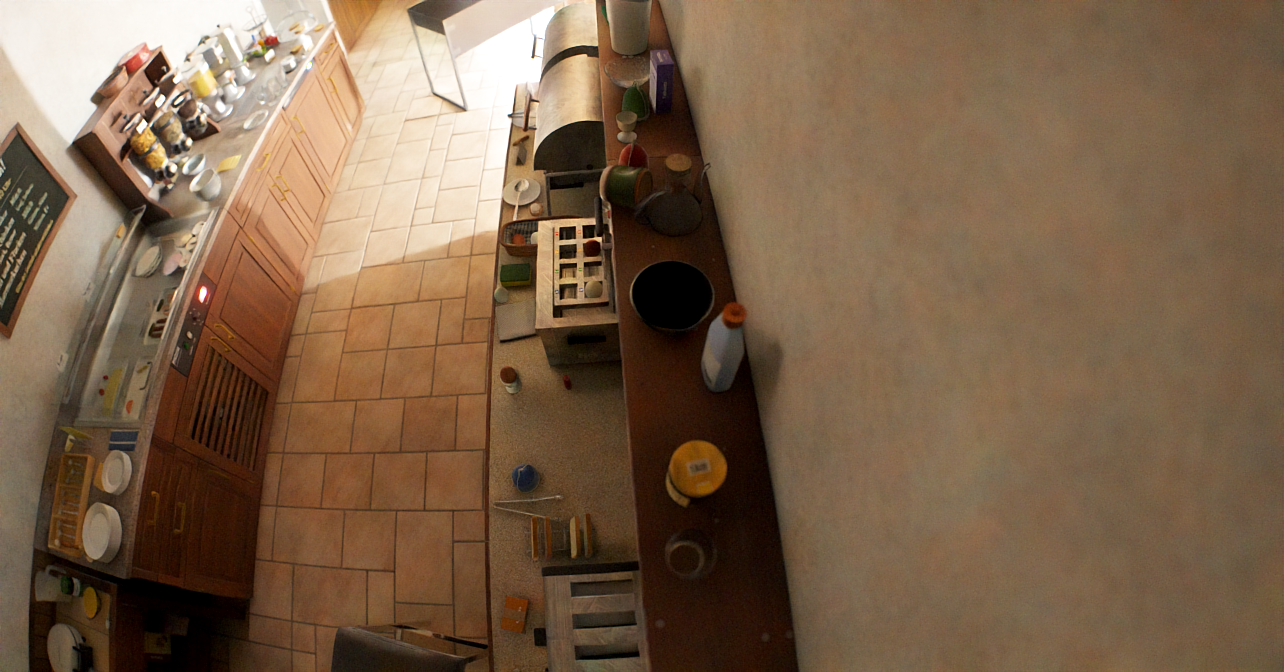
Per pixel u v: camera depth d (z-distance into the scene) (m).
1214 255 0.116
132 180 1.592
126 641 1.046
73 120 1.257
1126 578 0.157
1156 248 0.148
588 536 1.141
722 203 1.021
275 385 2.276
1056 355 0.221
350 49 4.123
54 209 1.221
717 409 0.864
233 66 2.291
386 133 3.395
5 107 0.833
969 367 0.305
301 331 2.572
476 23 3.016
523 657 1.092
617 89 1.301
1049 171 0.211
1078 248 0.199
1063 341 0.216
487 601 1.158
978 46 0.244
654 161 1.156
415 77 3.762
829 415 0.562
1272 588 0.072
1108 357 0.183
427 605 1.917
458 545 2.053
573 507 1.283
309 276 2.760
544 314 1.300
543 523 1.261
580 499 1.294
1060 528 0.211
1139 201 0.154
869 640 0.443
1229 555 0.099
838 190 0.490
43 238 1.171
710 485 0.703
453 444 2.279
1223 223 0.109
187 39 1.957
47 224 1.188
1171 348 0.143
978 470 0.294
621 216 1.072
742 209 0.873
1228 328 0.111
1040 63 0.197
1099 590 0.174
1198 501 0.122
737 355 0.771
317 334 2.563
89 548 1.029
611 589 1.057
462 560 2.022
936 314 0.342
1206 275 0.121
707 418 0.856
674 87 1.307
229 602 1.822
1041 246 0.227
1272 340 0.089
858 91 0.413
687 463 0.719
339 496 2.134
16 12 0.724
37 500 1.048
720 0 0.826
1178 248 0.135
